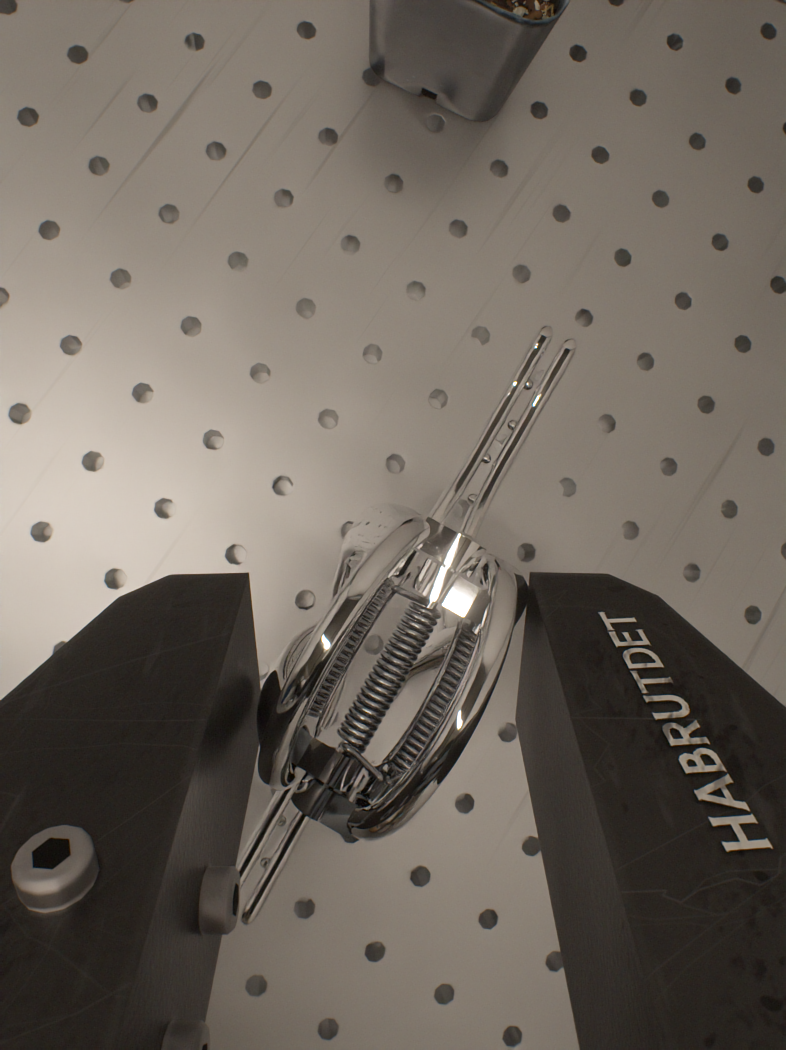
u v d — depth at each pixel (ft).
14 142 0.796
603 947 0.218
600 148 0.888
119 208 0.805
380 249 0.840
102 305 0.796
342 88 0.847
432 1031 0.791
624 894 0.202
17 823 0.220
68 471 0.780
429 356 0.840
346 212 0.838
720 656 0.286
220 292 0.814
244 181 0.825
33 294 0.788
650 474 0.865
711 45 0.912
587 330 0.866
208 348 0.808
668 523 0.864
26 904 0.197
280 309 0.821
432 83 0.822
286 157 0.833
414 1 0.710
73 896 0.198
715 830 0.219
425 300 0.843
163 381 0.799
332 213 0.836
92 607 0.775
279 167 0.831
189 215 0.815
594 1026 0.228
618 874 0.207
